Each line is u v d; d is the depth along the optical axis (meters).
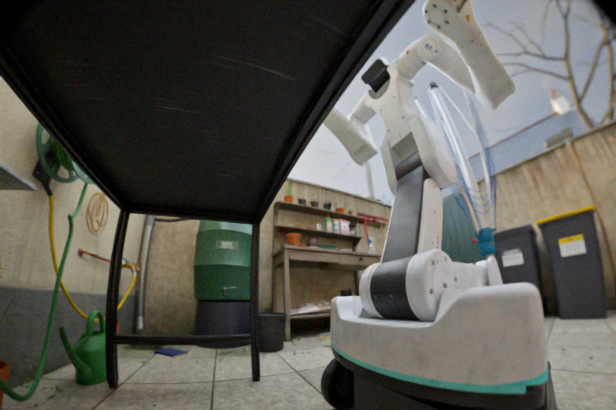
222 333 1.341
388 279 0.419
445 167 0.493
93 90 0.215
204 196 0.694
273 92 0.317
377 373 0.346
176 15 0.154
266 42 0.221
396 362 0.309
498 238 1.676
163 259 1.692
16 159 0.304
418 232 0.427
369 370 0.366
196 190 0.646
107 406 0.405
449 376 0.237
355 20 0.189
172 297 1.676
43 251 0.486
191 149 0.444
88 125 0.281
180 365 0.889
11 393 0.188
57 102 0.201
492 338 0.209
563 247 1.118
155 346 1.188
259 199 0.756
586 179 1.073
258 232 0.904
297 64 0.263
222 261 1.417
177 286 1.715
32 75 0.133
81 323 0.725
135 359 0.864
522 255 1.457
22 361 0.346
